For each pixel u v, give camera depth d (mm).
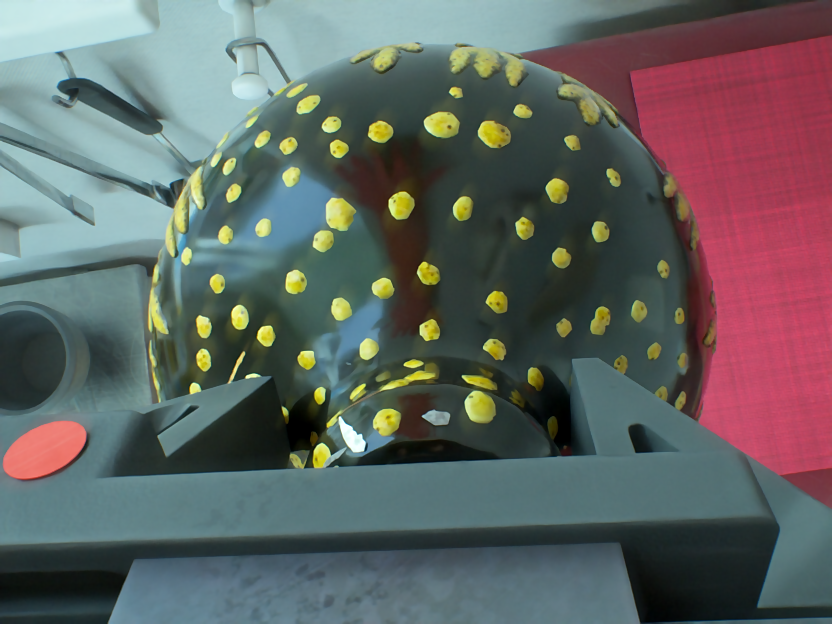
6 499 63
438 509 57
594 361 111
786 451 386
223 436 92
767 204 400
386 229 117
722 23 416
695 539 55
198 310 131
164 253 145
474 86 129
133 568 59
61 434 69
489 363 108
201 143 629
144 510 60
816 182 399
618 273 122
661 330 127
